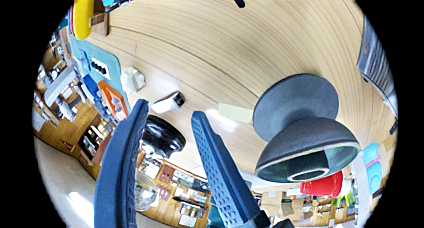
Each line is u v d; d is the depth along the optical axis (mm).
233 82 76
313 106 57
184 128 153
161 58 74
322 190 104
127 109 177
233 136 130
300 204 396
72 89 549
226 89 82
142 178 114
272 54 50
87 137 1258
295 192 292
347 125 51
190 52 66
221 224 200
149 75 92
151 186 116
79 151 973
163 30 54
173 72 83
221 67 69
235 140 136
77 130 895
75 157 785
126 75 78
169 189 1987
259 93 75
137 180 101
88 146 1162
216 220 204
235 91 81
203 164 66
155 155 148
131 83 85
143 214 1316
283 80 57
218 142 71
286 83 56
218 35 52
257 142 125
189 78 84
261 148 133
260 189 455
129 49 70
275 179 76
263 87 70
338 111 50
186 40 59
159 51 69
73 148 750
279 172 78
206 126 82
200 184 2153
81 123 1014
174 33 55
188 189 2008
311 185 130
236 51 57
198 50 63
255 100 81
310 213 332
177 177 2008
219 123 118
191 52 65
